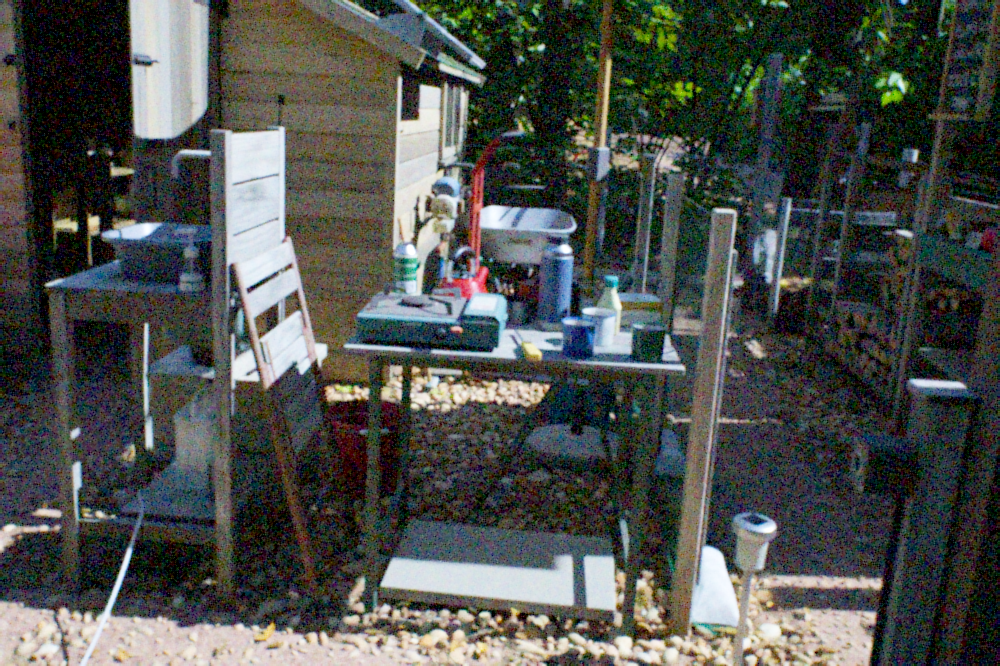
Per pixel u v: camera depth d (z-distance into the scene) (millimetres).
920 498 1105
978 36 3345
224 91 3976
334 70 3919
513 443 3269
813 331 5395
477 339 2160
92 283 2233
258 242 2363
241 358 2955
